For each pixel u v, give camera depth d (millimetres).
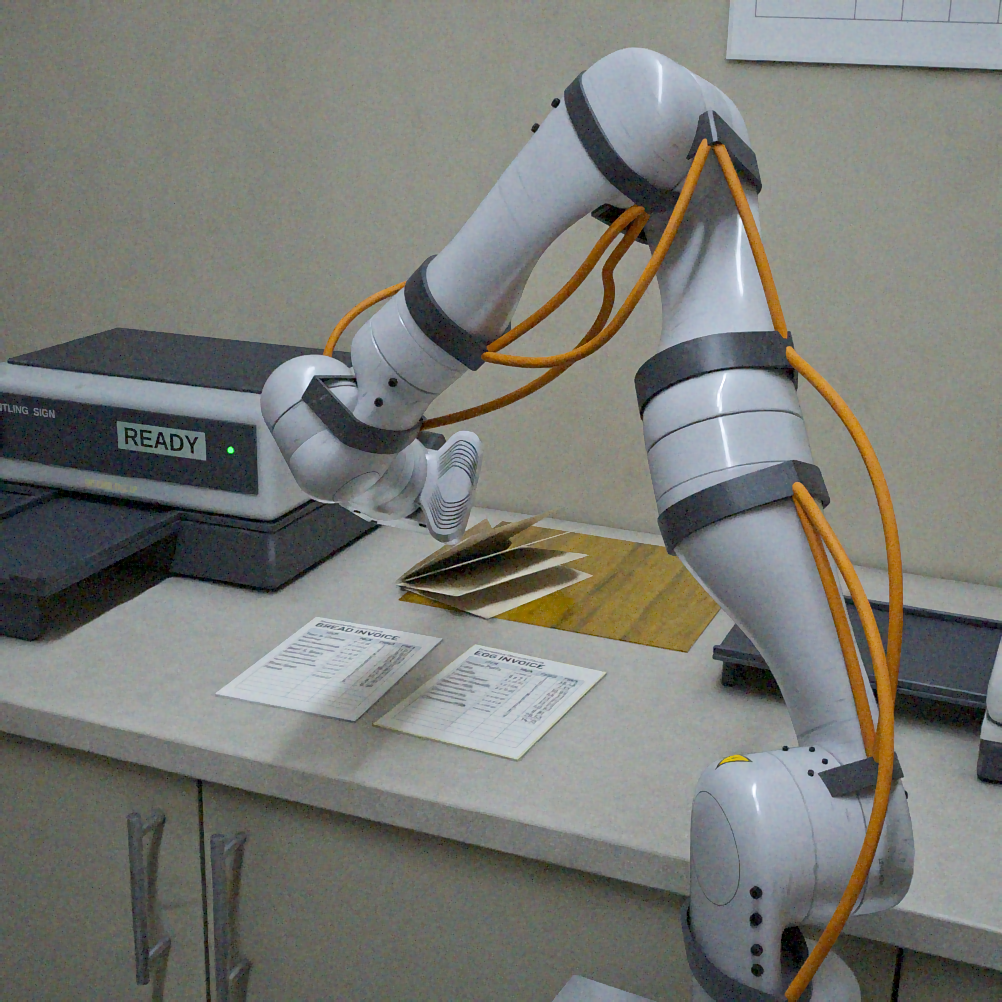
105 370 1700
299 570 1664
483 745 1305
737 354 856
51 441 1674
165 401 1609
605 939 1217
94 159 2008
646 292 1768
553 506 1891
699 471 841
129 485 1654
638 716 1371
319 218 1904
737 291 899
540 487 1891
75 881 1428
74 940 1451
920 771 1285
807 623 827
